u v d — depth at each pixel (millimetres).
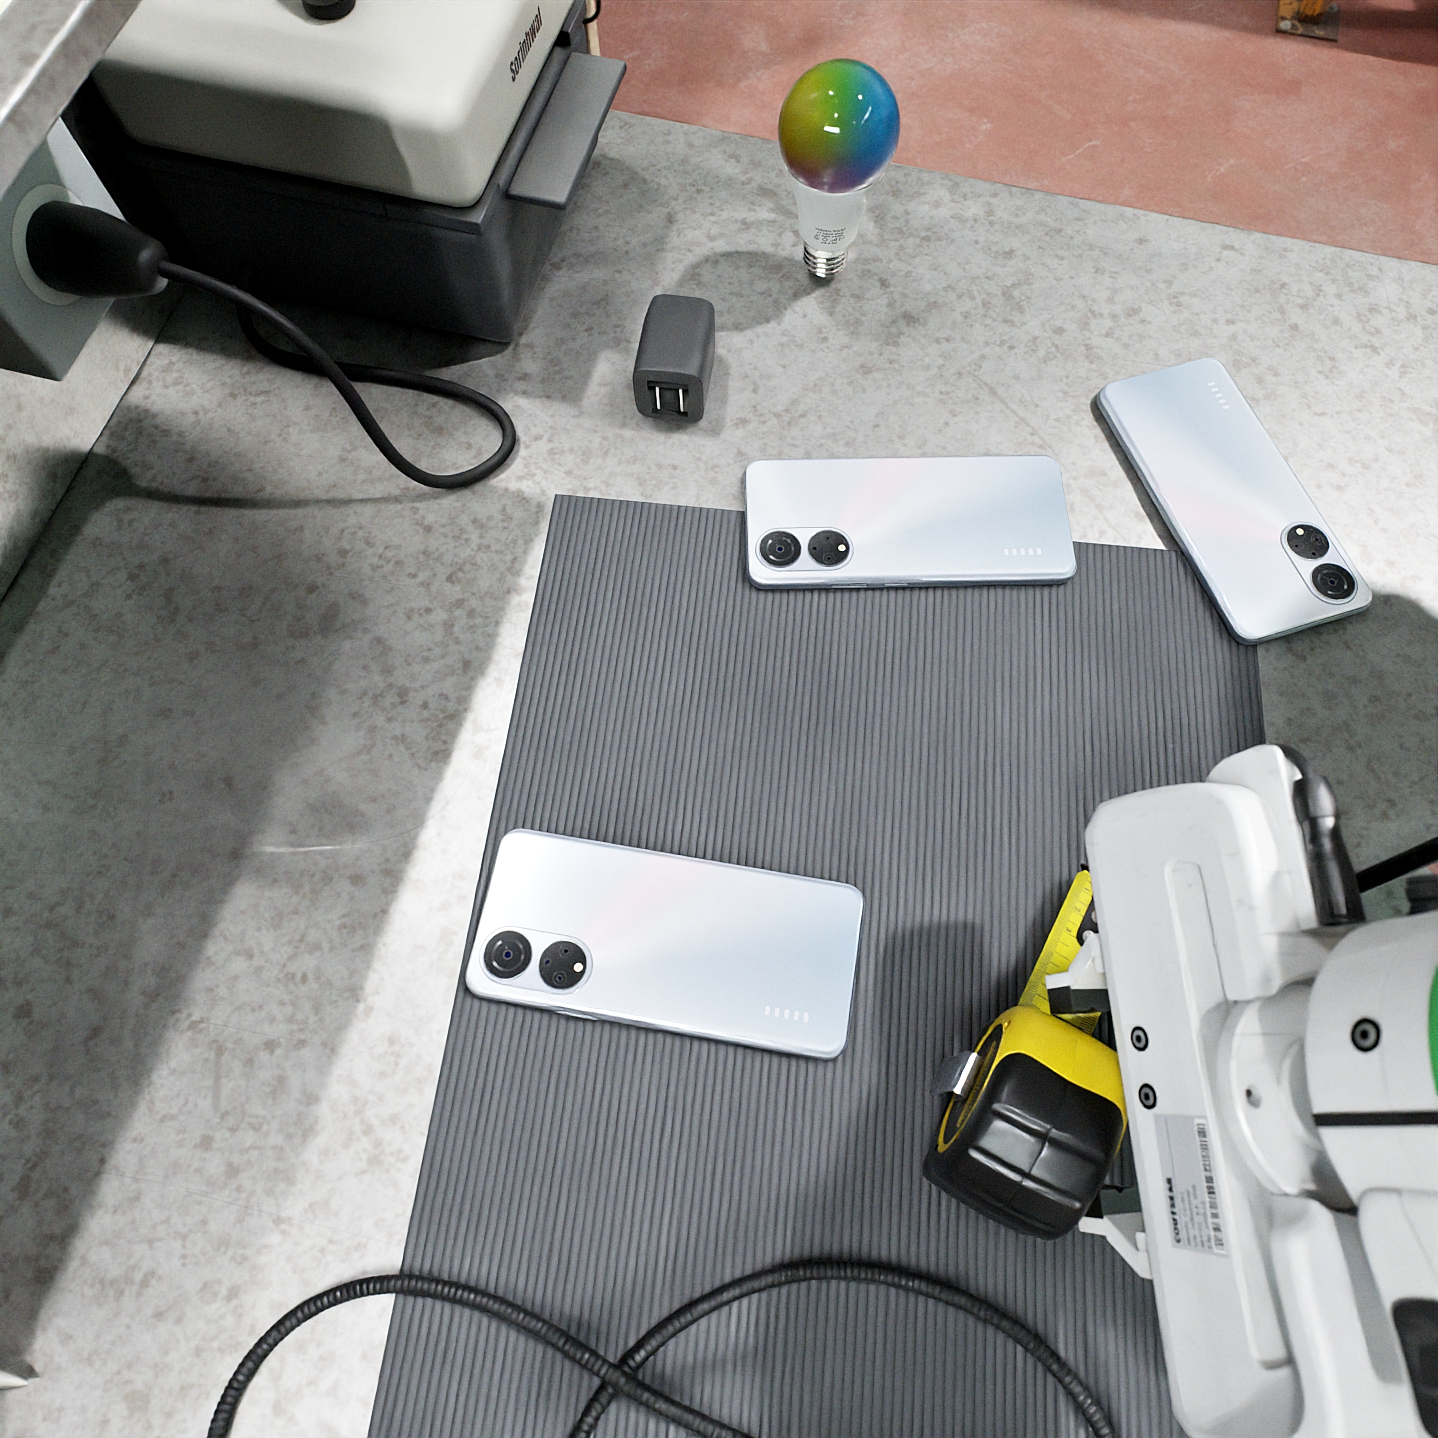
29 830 498
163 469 574
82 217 446
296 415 588
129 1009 466
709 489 569
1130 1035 357
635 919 470
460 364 601
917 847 491
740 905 472
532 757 508
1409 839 495
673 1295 422
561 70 575
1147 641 531
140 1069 457
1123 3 1987
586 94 563
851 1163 440
